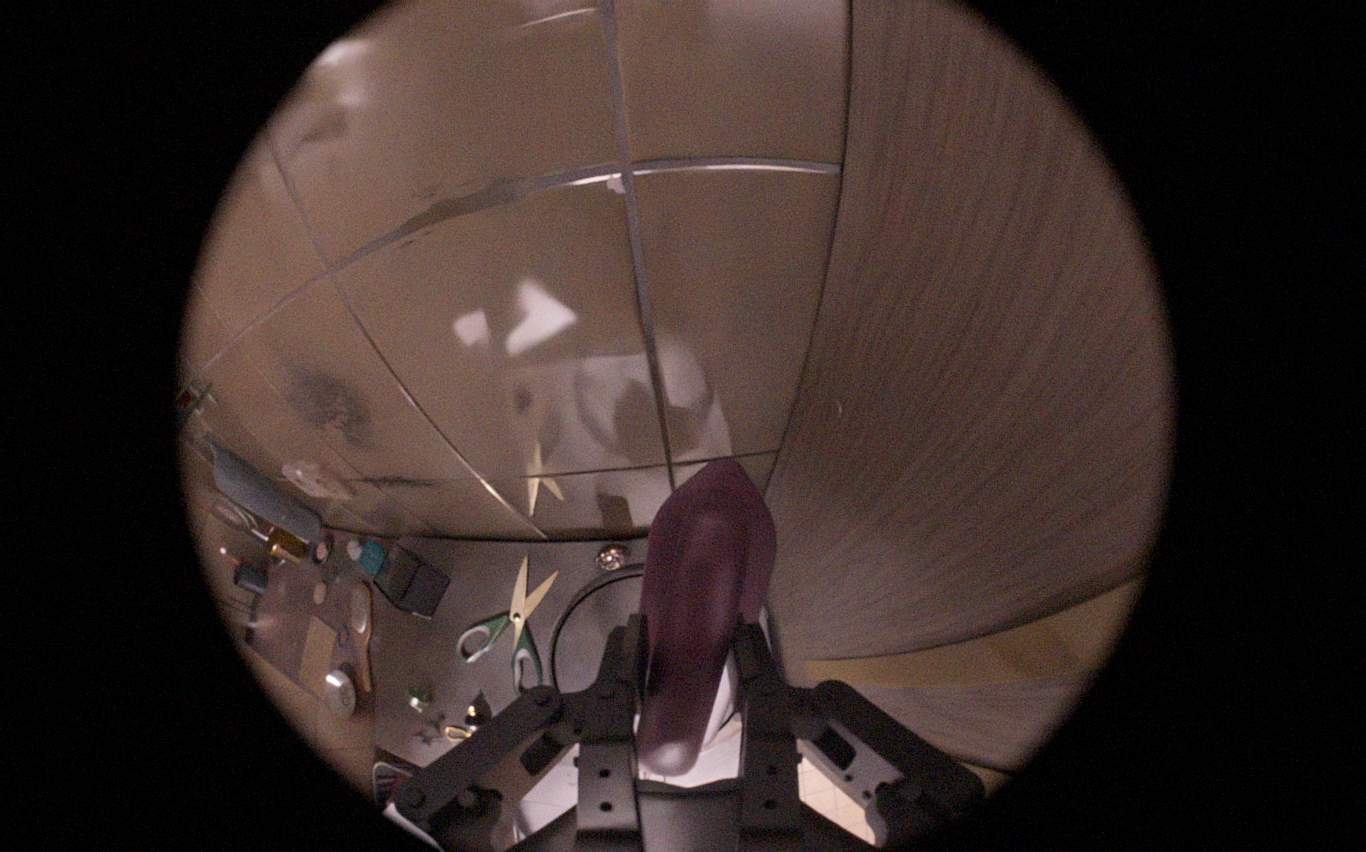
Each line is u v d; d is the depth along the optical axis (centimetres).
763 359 22.3
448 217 12.5
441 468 29.4
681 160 12.5
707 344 20.9
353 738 36.0
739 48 8.3
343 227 10.8
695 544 10.7
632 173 12.8
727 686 12.1
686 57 8.6
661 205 14.1
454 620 34.9
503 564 41.4
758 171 12.9
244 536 32.8
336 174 8.5
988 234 5.9
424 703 23.9
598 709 6.4
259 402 18.1
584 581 40.0
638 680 8.1
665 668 9.1
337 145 7.4
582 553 42.7
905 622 10.9
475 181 11.6
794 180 13.2
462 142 10.0
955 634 7.6
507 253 14.9
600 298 17.8
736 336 20.6
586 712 6.2
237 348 12.8
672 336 20.2
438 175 10.8
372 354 17.8
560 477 31.8
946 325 8.7
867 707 5.5
